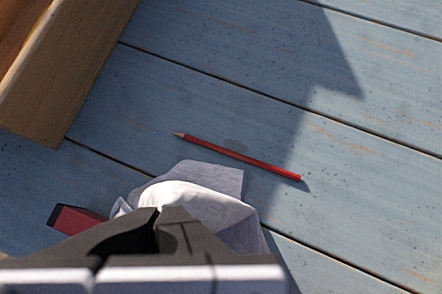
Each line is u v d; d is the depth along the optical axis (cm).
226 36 38.6
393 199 31.6
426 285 29.2
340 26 37.7
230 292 6.9
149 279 6.9
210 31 39.0
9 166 36.0
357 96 35.0
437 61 35.4
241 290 6.9
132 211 14.0
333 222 31.4
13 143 36.8
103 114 36.9
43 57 29.4
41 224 33.8
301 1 39.2
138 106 36.8
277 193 32.7
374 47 36.6
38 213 34.1
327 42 37.2
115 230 11.9
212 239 10.8
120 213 15.4
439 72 35.0
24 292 7.1
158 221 12.7
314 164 33.2
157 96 37.0
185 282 6.9
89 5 32.6
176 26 39.6
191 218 12.9
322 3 38.9
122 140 35.8
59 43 30.6
